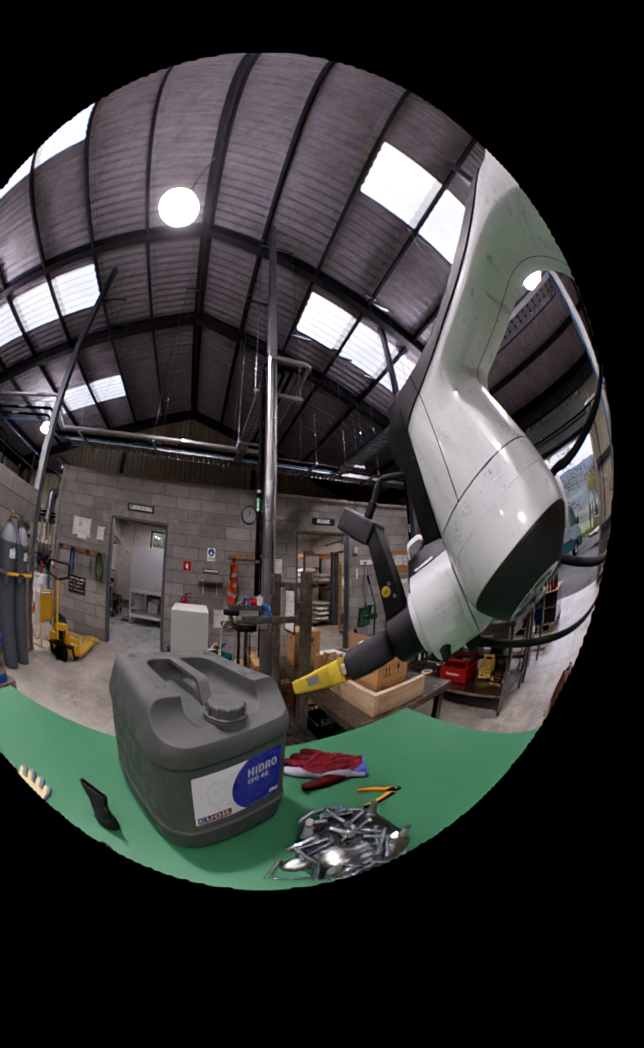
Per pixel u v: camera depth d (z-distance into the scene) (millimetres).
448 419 142
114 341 6132
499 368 3956
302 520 5504
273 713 405
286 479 11051
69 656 2598
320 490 11309
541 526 73
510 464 98
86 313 4879
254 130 2385
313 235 3920
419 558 232
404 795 284
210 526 5010
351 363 6121
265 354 6554
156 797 223
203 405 10235
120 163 2289
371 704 884
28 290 3329
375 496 295
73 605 3849
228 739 315
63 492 4362
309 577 1297
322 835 209
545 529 71
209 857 155
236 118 2181
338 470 5288
